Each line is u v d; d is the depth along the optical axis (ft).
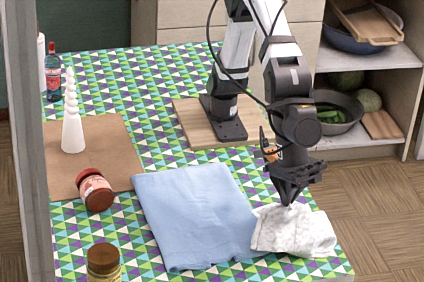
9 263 8.864
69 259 4.916
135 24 10.212
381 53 10.009
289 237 5.002
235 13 5.157
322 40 10.178
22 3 3.328
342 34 9.677
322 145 10.383
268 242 4.998
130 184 5.515
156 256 4.983
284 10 8.928
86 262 4.904
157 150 5.868
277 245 4.976
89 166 5.652
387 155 10.911
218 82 5.761
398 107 10.728
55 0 10.193
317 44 9.316
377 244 9.457
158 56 6.982
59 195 5.380
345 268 4.985
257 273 4.911
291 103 4.554
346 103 10.912
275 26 4.735
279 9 4.766
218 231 5.108
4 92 10.869
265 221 5.064
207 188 5.486
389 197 10.188
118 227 5.177
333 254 5.082
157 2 8.537
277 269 4.948
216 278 4.859
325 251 5.058
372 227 9.700
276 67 4.610
